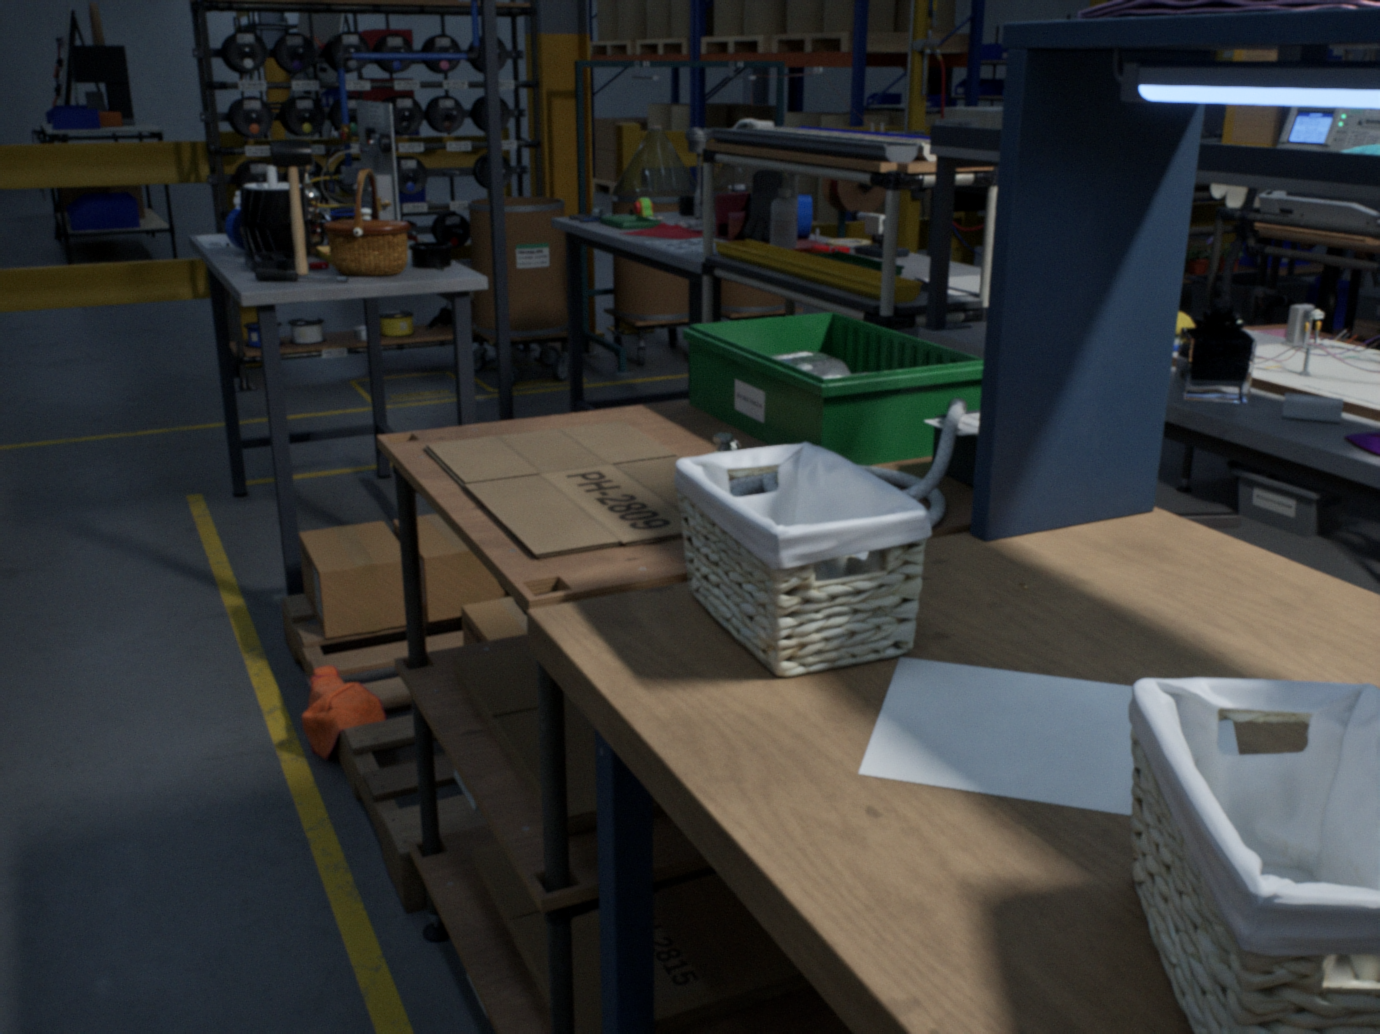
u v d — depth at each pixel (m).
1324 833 0.800
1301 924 0.611
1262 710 0.810
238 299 3.105
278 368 3.170
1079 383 1.458
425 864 2.056
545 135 6.448
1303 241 3.870
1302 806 0.822
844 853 0.890
